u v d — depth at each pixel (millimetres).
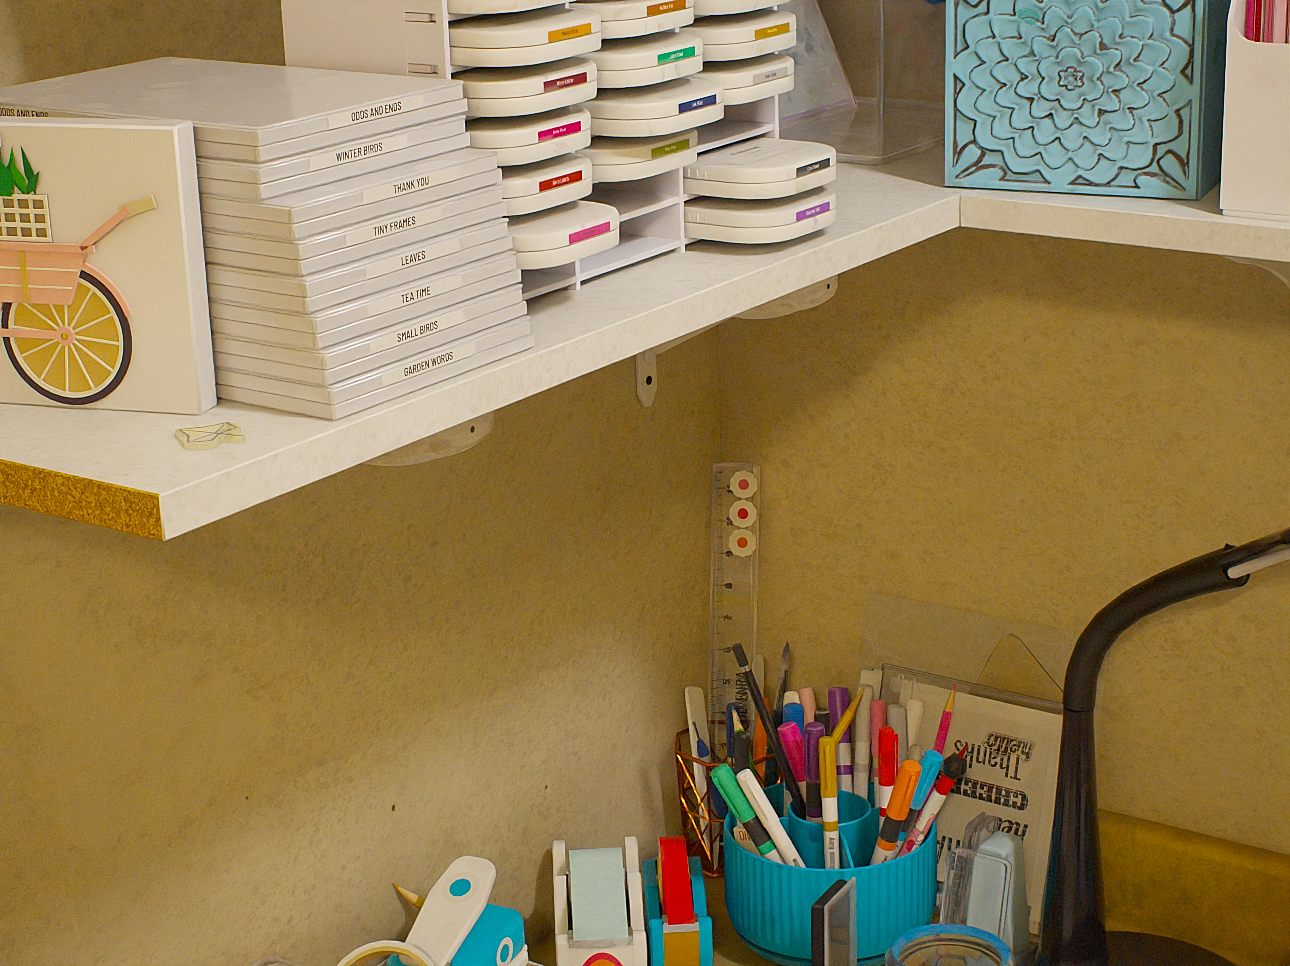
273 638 1533
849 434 1854
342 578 1578
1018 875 1764
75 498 964
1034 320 1737
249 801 1538
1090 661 1647
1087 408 1732
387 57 1136
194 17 1398
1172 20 1363
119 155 1009
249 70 1156
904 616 1870
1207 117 1384
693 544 1915
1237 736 1733
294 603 1544
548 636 1775
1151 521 1727
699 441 1900
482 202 1095
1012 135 1418
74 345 1041
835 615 1907
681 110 1204
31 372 1051
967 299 1764
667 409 1857
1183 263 1660
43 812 1396
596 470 1792
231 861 1533
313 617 1561
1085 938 1705
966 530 1817
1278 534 1453
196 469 964
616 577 1835
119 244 1021
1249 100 1322
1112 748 1795
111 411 1046
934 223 1407
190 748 1487
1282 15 1311
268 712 1540
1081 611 1779
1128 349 1701
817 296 1356
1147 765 1782
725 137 1320
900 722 1798
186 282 1017
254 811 1543
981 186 1434
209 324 1036
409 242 1059
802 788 1777
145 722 1452
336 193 1022
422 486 1631
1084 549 1764
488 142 1130
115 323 1032
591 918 1701
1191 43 1364
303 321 1013
